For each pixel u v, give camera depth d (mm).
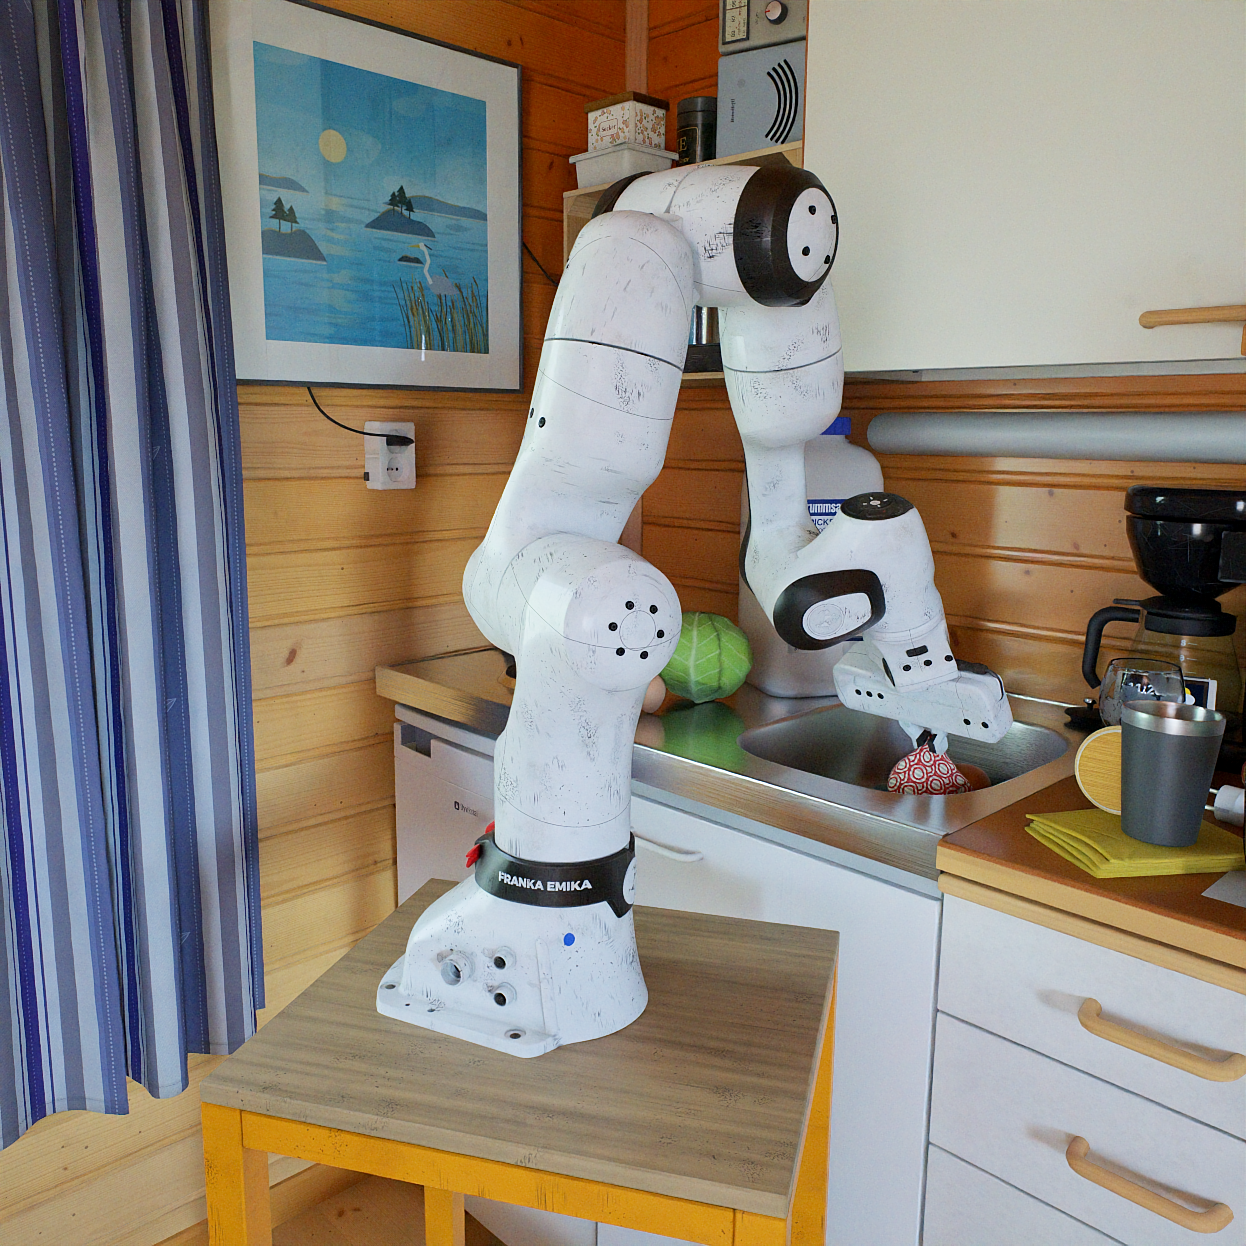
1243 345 905
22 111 1231
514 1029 851
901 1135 1118
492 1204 1688
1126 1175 951
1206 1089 895
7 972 1351
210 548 1453
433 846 1701
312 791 1737
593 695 778
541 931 838
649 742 1349
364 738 1795
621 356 795
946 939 1055
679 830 1301
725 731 1401
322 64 1575
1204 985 887
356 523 1731
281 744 1689
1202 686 1195
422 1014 870
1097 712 1456
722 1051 838
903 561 1084
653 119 1689
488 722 1550
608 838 852
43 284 1255
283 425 1625
